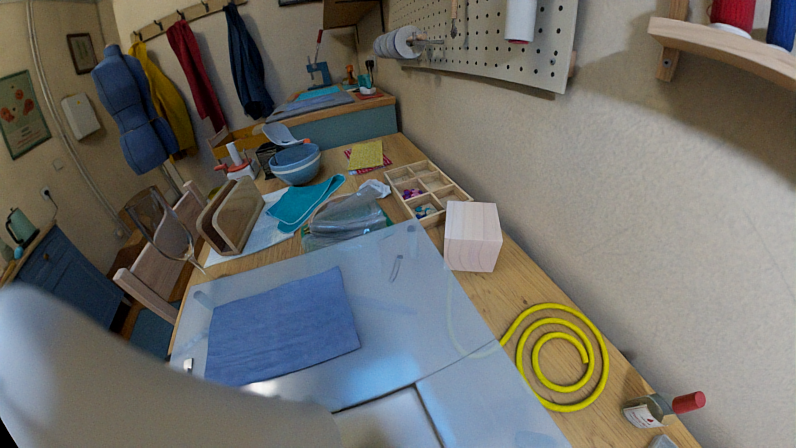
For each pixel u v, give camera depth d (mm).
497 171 385
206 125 1133
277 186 554
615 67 151
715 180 91
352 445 100
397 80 751
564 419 135
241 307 193
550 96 236
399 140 759
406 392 138
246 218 389
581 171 225
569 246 267
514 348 214
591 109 191
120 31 498
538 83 228
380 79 972
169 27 657
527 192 326
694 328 103
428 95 557
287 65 1215
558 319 228
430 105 564
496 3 234
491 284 294
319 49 1253
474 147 433
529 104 271
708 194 98
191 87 898
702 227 105
